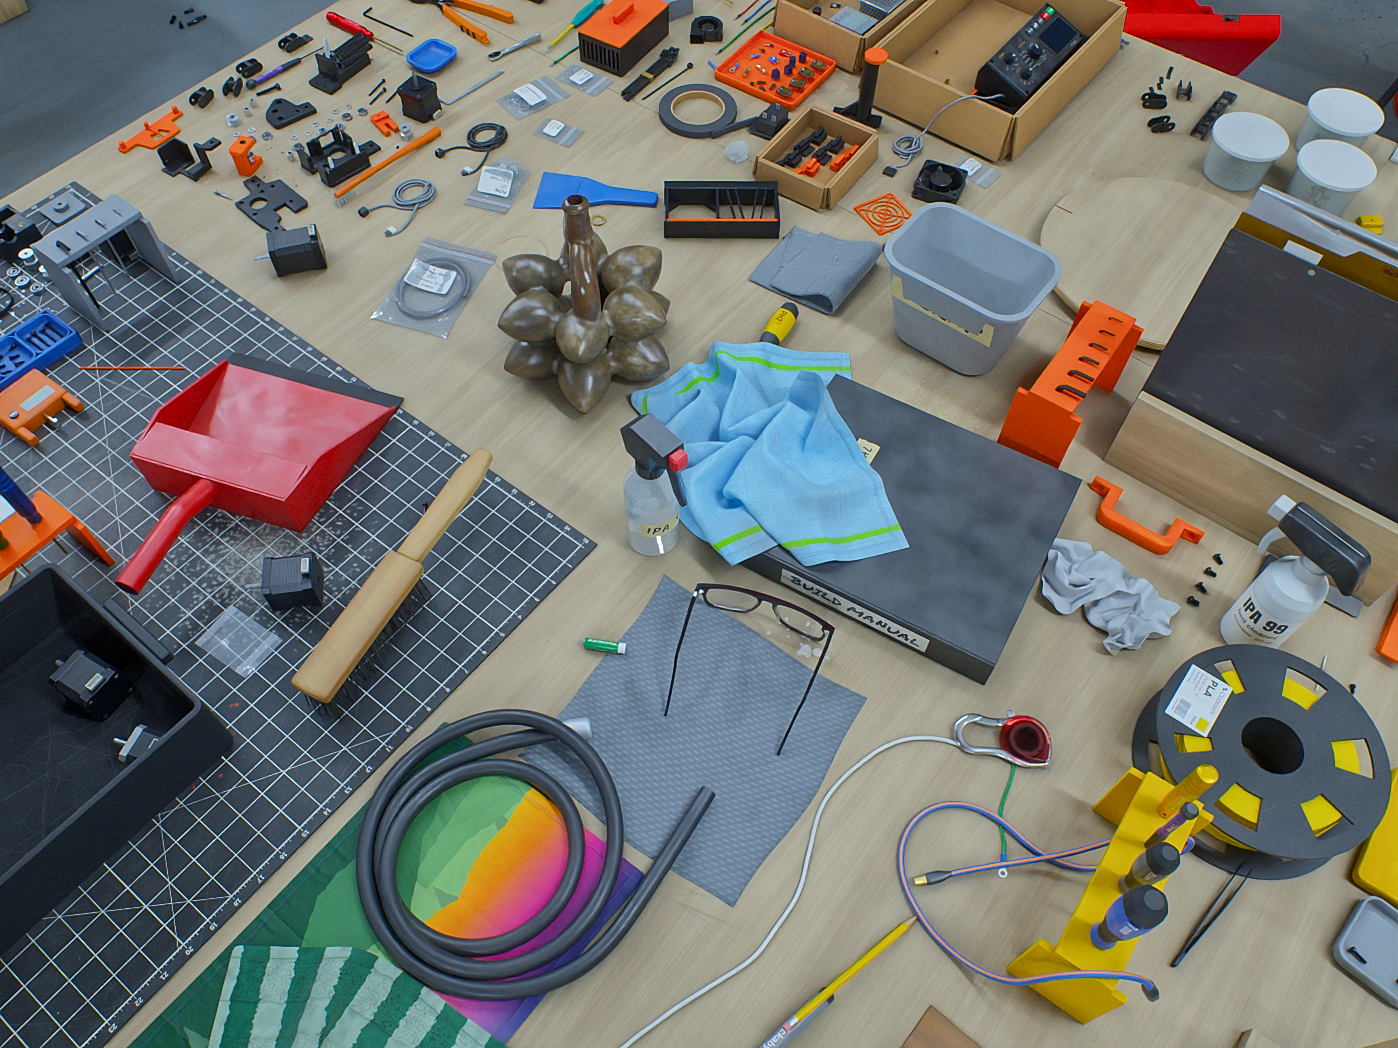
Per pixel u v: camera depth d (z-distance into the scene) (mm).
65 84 2770
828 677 1066
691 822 971
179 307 1320
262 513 1135
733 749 1024
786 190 1436
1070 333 1243
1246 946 933
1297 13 3009
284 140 1497
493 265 1370
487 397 1253
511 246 1389
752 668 1070
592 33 1558
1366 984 912
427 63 1590
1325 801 940
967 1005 905
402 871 958
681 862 966
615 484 1189
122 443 1207
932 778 1011
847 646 1085
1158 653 1085
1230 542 1158
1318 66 2876
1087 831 986
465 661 1067
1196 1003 908
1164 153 1505
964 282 1294
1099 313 1185
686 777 1008
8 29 2895
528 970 904
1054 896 954
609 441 1221
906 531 1110
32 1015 889
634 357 1223
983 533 1110
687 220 1378
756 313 1331
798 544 1084
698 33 1619
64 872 915
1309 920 946
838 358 1290
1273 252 953
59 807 977
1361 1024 901
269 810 984
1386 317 928
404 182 1445
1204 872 967
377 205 1423
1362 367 970
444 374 1271
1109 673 1072
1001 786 1008
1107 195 1417
